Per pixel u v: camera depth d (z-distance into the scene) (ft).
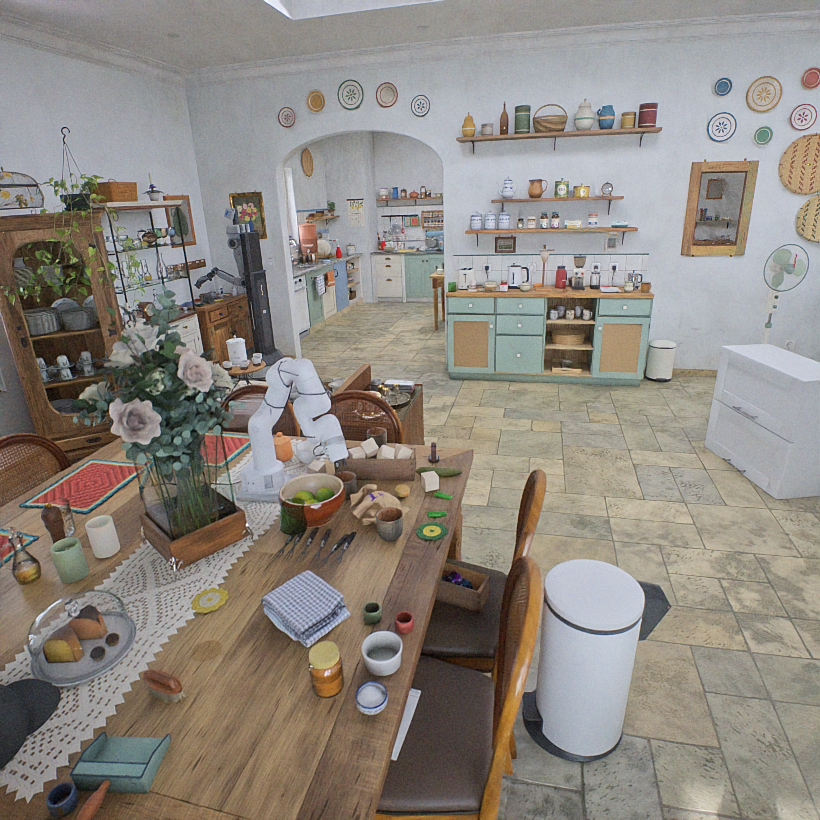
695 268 16.413
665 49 14.570
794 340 16.458
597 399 15.846
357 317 28.335
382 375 18.788
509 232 16.714
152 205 15.192
